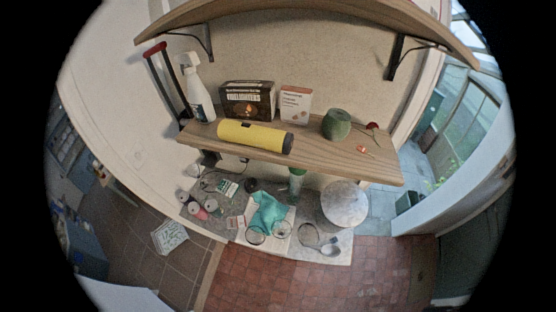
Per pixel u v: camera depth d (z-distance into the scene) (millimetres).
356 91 332
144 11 154
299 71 337
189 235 1317
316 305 867
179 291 847
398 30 151
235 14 235
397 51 201
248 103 358
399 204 1395
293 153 322
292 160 309
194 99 334
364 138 356
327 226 521
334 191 517
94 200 1268
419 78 215
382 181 277
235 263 1173
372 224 1378
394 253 1095
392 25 135
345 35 230
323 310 819
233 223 619
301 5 170
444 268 582
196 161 774
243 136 306
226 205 687
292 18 230
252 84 332
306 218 646
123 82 242
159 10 184
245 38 289
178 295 809
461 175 473
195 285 945
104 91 178
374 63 256
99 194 1400
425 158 2004
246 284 1031
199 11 123
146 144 420
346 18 196
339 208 470
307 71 332
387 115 347
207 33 275
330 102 382
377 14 110
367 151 322
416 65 203
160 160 509
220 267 1127
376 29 189
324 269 1122
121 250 920
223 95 352
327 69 312
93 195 1334
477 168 306
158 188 508
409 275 844
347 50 258
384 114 349
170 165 576
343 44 249
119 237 1038
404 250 1082
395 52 206
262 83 334
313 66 317
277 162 322
